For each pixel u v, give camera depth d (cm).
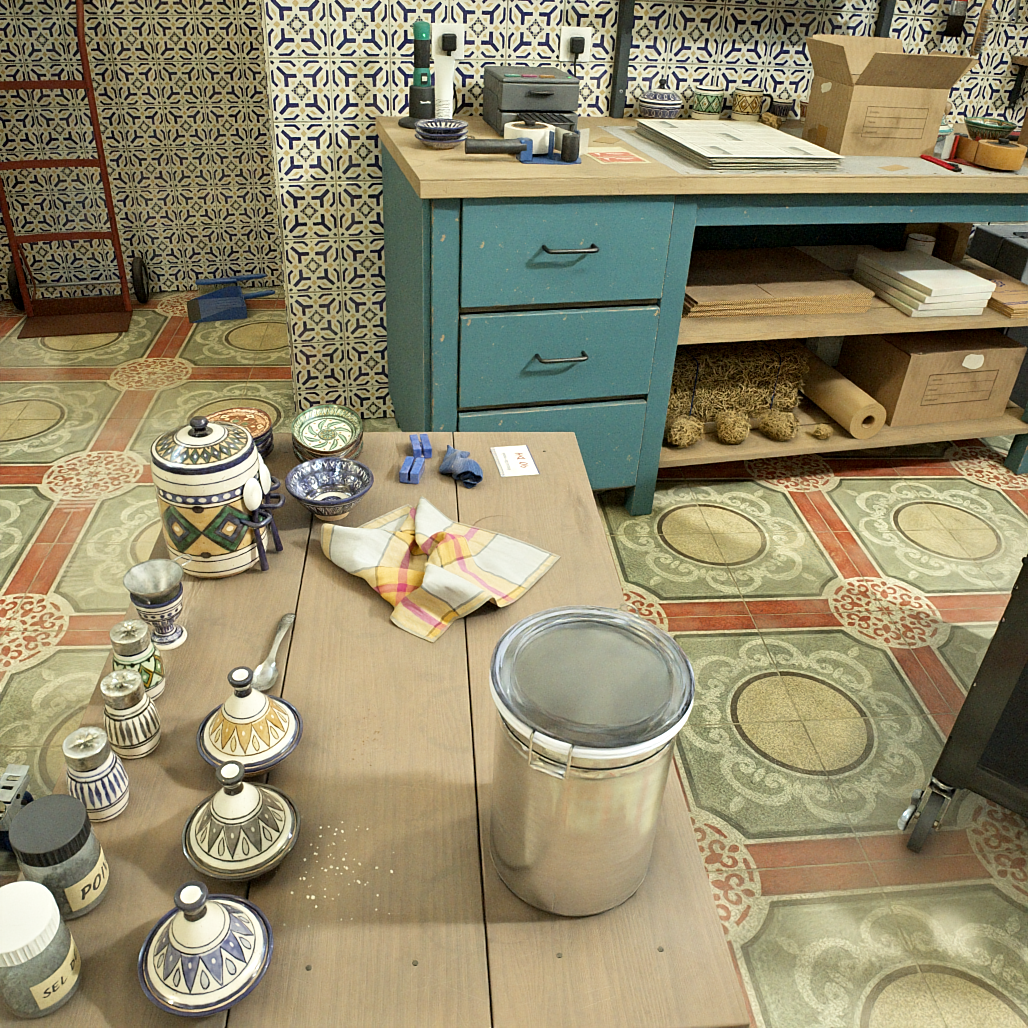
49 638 188.3
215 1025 54.7
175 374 299.0
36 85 296.4
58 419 269.7
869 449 275.6
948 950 137.2
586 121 236.7
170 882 62.9
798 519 240.3
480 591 86.8
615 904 62.2
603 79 239.2
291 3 211.6
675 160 199.6
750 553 226.0
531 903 62.2
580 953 60.0
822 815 158.6
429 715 77.7
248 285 371.0
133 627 75.1
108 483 240.5
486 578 93.9
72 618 194.0
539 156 195.0
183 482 85.1
